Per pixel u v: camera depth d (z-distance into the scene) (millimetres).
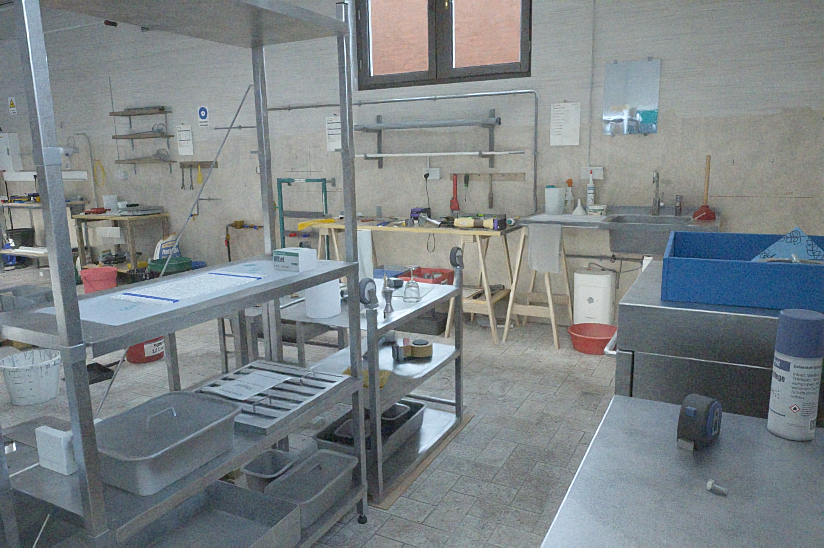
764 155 3736
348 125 1873
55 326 1253
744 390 1252
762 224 3807
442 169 4785
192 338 4403
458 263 2746
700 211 3746
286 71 5332
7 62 7240
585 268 4329
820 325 892
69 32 6611
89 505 1182
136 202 6584
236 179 5835
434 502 2260
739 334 1238
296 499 1833
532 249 3824
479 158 4622
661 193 4054
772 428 951
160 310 1367
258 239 5839
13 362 3356
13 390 3213
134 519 1250
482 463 2539
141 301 1442
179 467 1391
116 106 6464
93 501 1185
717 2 3711
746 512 747
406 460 2497
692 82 3852
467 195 4723
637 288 1478
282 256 1815
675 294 1338
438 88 4681
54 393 3333
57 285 1101
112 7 1441
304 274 1760
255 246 5873
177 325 1313
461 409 2898
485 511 2197
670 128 3958
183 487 1365
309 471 1949
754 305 1275
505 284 4705
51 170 1066
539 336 4286
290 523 1744
